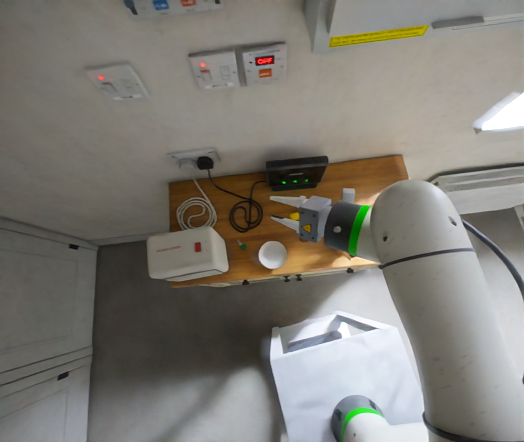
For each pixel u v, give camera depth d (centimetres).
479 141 94.8
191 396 150.3
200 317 161.5
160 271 68.2
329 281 163.6
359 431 61.6
